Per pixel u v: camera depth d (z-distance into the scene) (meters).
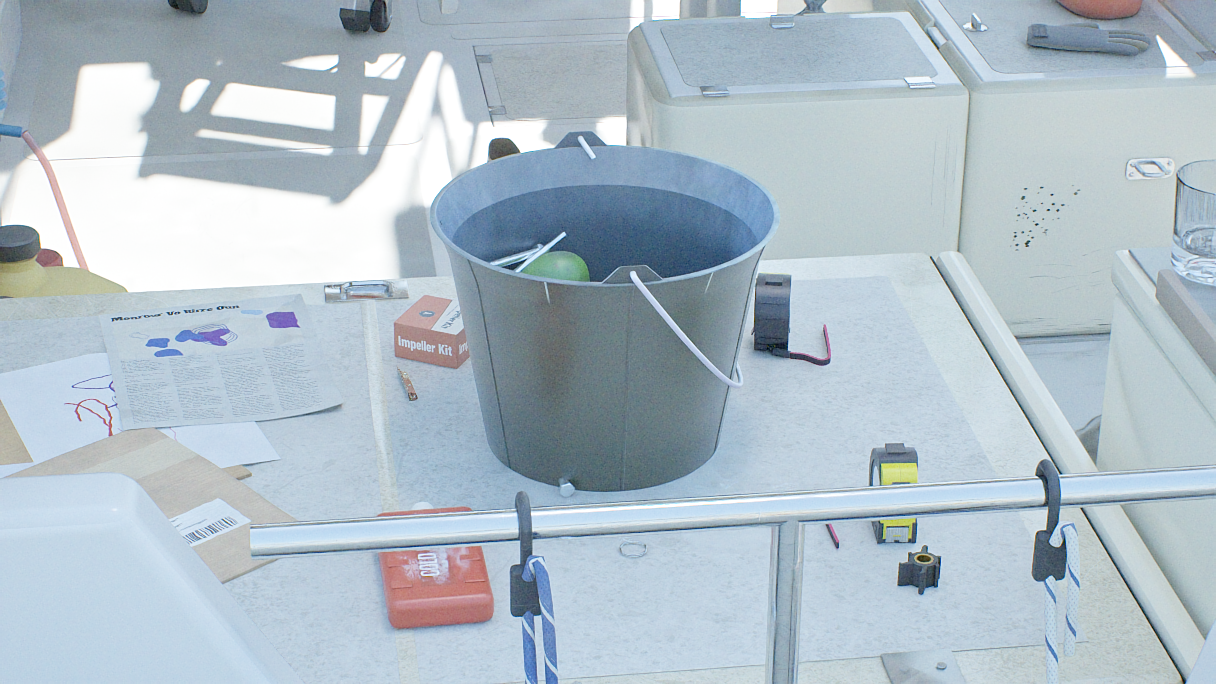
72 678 1.704
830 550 2.207
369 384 2.484
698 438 2.308
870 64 3.932
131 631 1.693
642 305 2.174
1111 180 3.951
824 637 2.081
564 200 2.434
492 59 5.237
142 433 2.373
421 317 2.533
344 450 2.363
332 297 2.663
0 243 3.138
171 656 1.706
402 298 2.666
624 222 2.445
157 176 4.657
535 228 2.430
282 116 4.937
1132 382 2.285
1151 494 1.784
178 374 2.496
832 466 2.343
